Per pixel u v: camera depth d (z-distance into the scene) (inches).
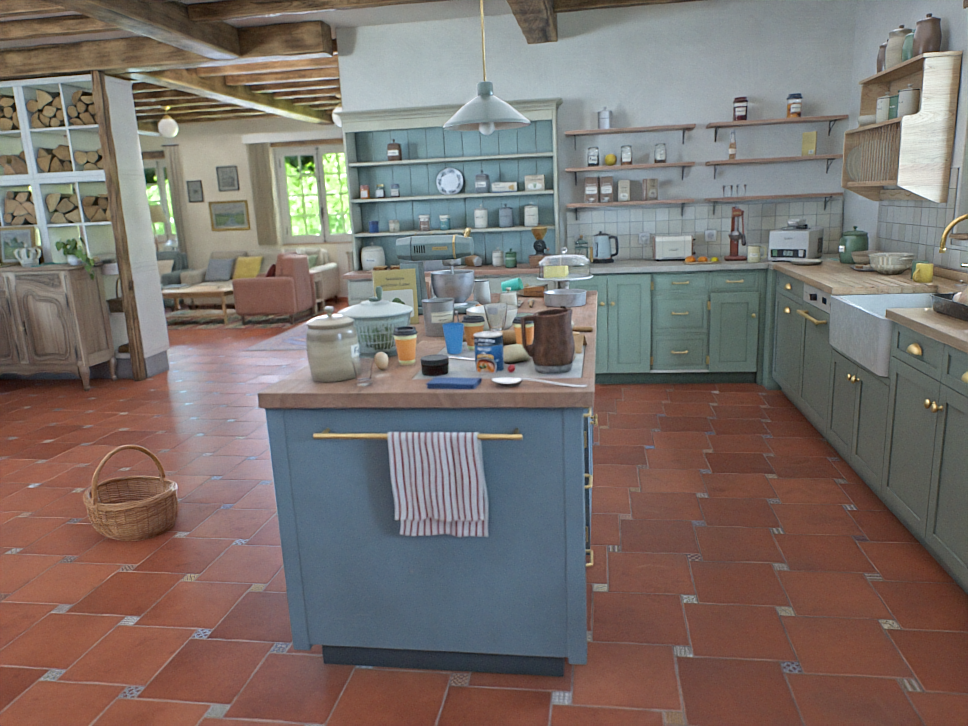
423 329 117.82
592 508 134.44
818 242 205.31
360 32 228.05
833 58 210.37
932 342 105.13
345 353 84.69
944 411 101.62
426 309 110.43
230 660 94.00
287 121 419.05
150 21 177.84
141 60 227.39
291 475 85.09
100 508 127.39
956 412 98.83
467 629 86.37
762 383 212.61
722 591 104.78
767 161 212.29
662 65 217.47
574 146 226.48
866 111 183.40
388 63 228.96
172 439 187.06
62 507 146.30
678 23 214.22
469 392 78.26
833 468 148.03
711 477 146.34
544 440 79.51
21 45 231.97
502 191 224.35
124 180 245.67
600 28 217.63
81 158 243.01
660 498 137.44
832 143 215.55
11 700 88.16
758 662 88.77
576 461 79.35
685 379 217.84
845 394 143.96
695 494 138.61
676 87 218.29
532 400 77.43
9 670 94.04
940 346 102.63
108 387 247.20
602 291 212.41
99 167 243.32
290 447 84.27
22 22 201.32
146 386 246.10
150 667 93.31
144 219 256.23
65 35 203.35
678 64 216.76
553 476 80.32
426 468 79.50
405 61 228.07
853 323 133.92
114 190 238.99
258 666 92.60
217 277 420.97
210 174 433.09
